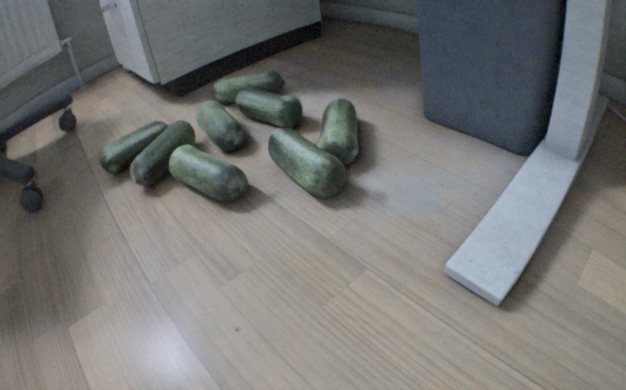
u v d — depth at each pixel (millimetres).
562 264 343
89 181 589
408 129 577
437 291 350
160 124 602
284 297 369
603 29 294
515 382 260
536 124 450
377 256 395
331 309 352
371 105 649
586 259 339
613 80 580
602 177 434
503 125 485
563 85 377
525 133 465
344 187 488
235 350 326
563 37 376
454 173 483
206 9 737
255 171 540
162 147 538
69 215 520
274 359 316
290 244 424
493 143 517
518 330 298
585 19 305
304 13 920
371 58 827
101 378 301
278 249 420
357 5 1066
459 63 479
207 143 621
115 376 304
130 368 312
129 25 687
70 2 924
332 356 313
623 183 416
